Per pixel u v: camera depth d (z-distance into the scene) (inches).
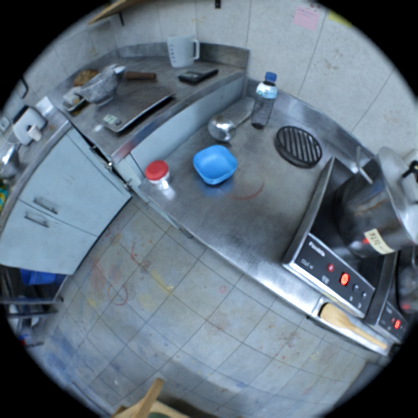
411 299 6.09
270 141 18.88
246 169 17.21
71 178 23.08
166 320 34.97
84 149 22.50
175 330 33.99
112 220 44.49
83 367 24.99
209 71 16.53
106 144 12.56
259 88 14.06
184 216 15.33
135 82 17.66
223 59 18.69
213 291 38.03
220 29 14.00
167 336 33.23
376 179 7.27
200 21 13.53
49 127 15.98
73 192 25.06
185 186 16.48
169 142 17.79
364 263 10.55
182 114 16.27
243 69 18.44
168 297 37.34
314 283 10.65
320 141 19.41
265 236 14.56
